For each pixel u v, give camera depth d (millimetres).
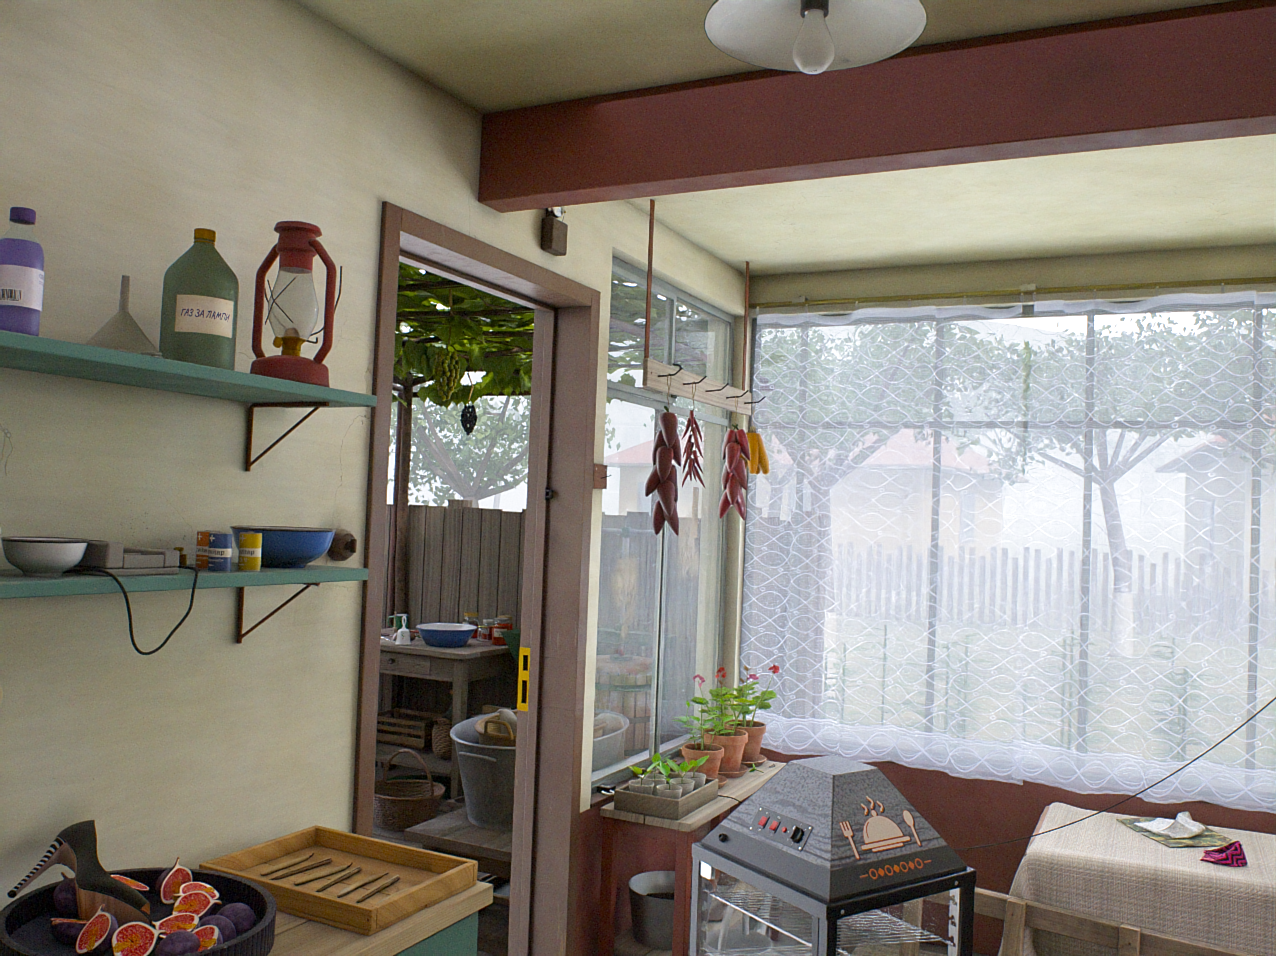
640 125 2294
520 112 2436
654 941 3021
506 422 10910
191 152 1746
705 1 1896
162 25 1688
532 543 2989
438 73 2259
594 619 3016
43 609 1525
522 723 2972
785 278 3999
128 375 1508
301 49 1964
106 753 1621
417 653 5060
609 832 3006
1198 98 1810
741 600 4052
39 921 1427
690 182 2270
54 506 1539
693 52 2110
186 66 1732
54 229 1530
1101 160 2618
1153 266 3436
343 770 2099
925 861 2310
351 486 2110
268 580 1638
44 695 1527
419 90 2277
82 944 1334
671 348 3547
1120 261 3482
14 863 1486
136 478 1664
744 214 3231
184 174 1735
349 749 2115
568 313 2978
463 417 5268
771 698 3664
